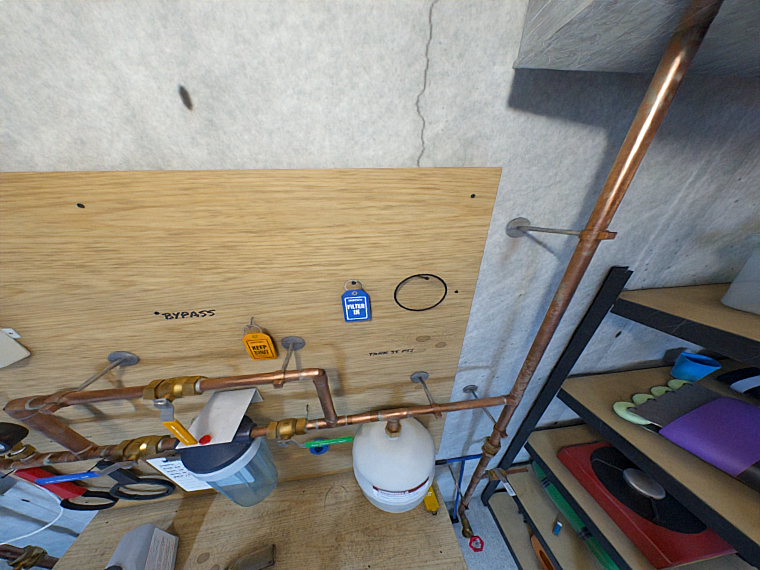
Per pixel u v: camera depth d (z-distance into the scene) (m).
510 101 0.326
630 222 0.458
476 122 0.334
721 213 0.475
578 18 0.183
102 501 0.705
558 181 0.395
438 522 0.717
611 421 0.563
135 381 0.466
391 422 0.468
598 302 0.538
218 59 0.268
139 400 0.496
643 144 0.240
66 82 0.262
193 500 0.791
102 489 0.669
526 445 0.847
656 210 0.451
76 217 0.303
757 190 0.456
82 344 0.405
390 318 0.464
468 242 0.396
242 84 0.281
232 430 0.418
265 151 0.320
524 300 0.534
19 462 0.391
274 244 0.355
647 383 0.678
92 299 0.364
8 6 0.230
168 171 0.289
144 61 0.261
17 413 0.326
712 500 0.409
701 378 0.691
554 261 0.485
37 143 0.286
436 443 0.788
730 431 0.463
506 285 0.503
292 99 0.295
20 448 0.380
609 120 0.355
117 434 0.547
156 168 0.314
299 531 0.706
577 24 0.190
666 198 0.440
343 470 0.847
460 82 0.307
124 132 0.291
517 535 1.069
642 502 0.606
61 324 0.380
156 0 0.240
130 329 0.401
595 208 0.286
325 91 0.295
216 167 0.322
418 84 0.303
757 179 0.443
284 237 0.351
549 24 0.205
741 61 0.248
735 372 0.625
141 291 0.367
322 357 0.498
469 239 0.393
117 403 0.492
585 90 0.330
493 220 0.418
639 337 0.671
